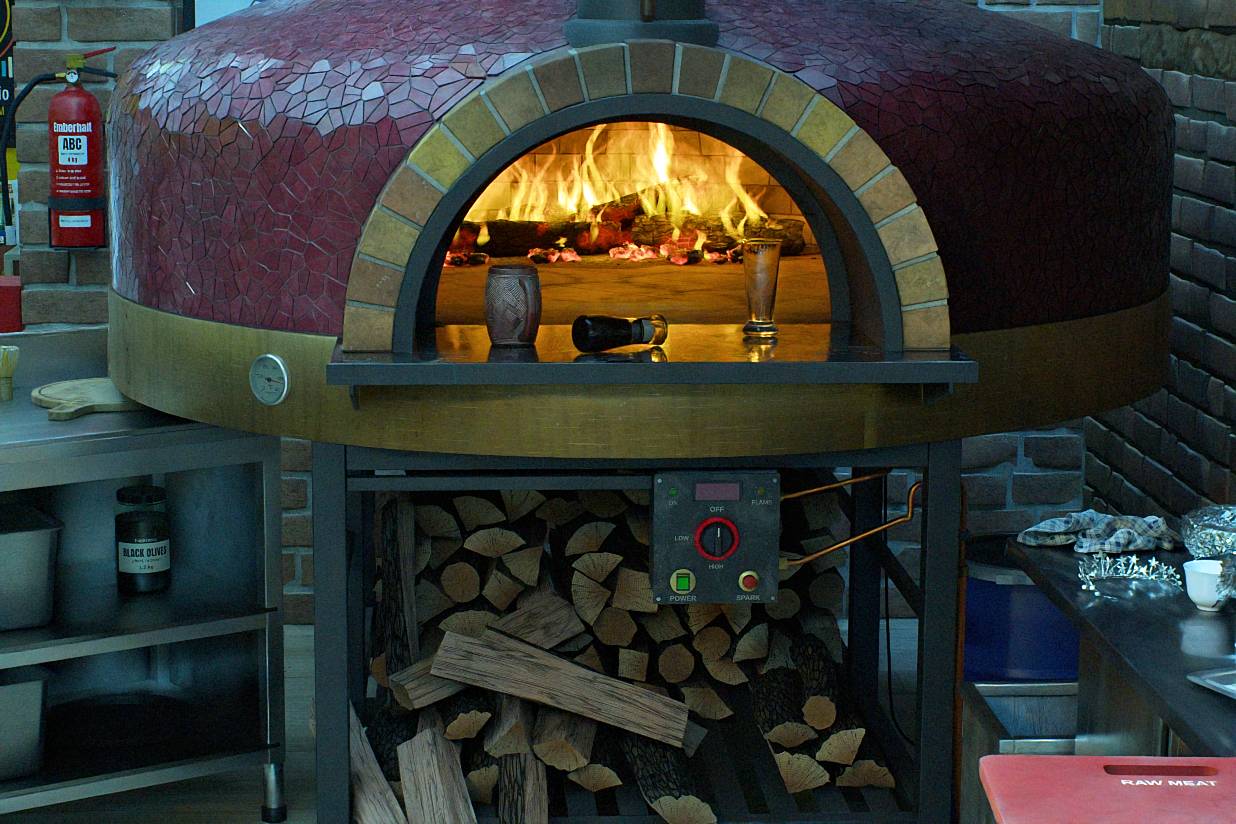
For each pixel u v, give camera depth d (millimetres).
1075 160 4697
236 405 4621
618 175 6118
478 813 4758
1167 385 6064
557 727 4908
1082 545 3854
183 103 4663
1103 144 4761
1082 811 2034
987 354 4599
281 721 5198
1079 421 6821
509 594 5295
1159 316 5058
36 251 6464
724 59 4260
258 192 4520
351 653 5451
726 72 4264
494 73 4365
